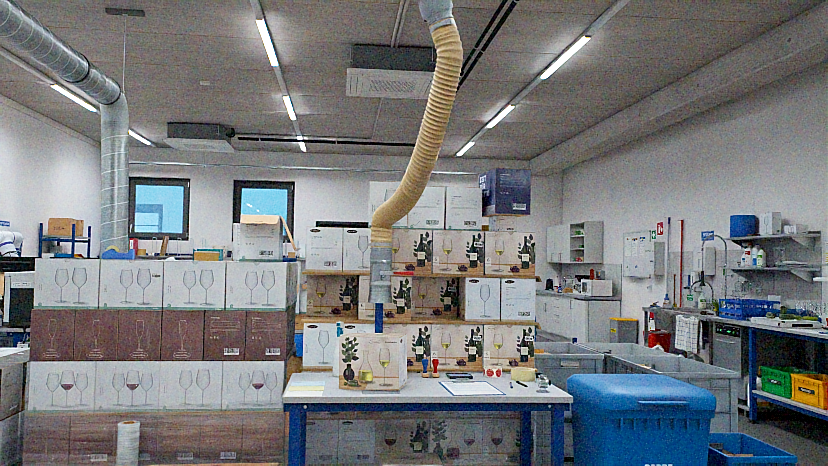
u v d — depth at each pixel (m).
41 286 3.321
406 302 3.485
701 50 6.895
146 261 3.373
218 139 11.006
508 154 13.529
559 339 12.652
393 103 9.385
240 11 6.038
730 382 3.330
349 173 13.869
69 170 11.753
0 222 9.451
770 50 6.282
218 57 7.426
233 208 13.741
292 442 2.807
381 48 6.849
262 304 3.421
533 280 3.556
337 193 13.829
